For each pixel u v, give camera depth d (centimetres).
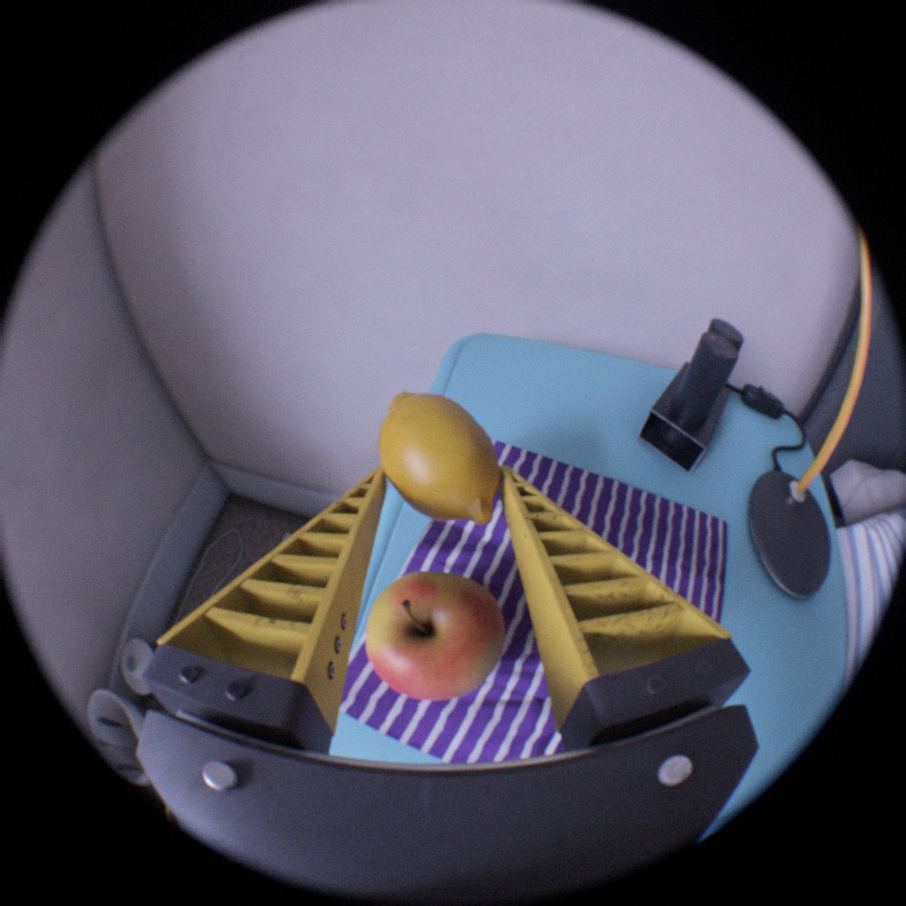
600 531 21.4
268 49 15.9
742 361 35.4
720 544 20.0
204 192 33.2
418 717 14.8
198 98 19.8
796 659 12.9
